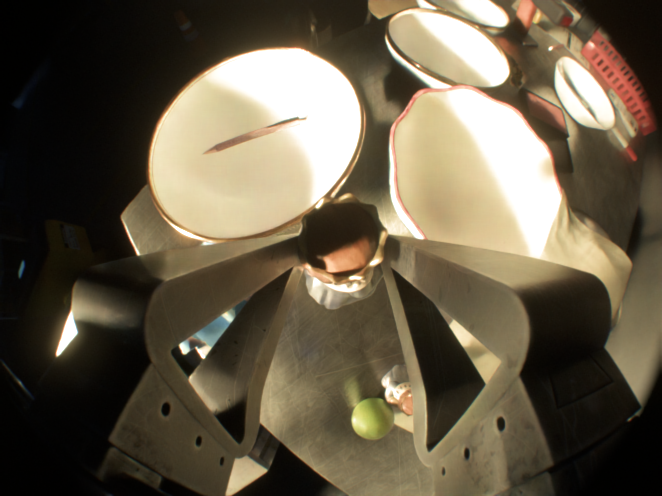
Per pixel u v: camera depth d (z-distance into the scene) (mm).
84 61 1703
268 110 308
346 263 70
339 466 271
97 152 1393
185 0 1531
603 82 334
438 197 300
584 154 309
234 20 1460
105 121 1435
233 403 51
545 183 240
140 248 326
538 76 336
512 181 286
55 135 1519
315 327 300
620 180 298
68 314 1236
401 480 262
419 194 301
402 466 266
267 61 259
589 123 276
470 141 300
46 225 681
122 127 1400
